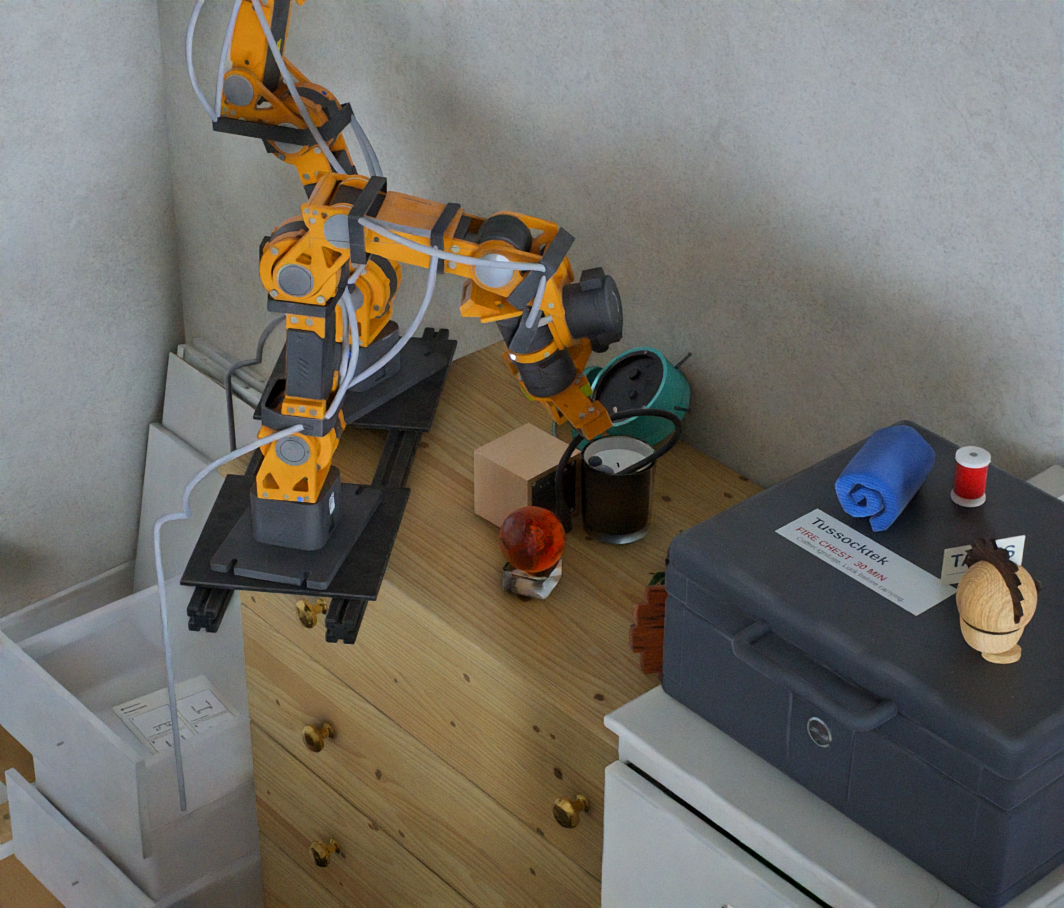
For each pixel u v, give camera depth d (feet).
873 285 7.849
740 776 6.127
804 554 6.052
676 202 8.479
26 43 10.441
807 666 5.861
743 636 5.869
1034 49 6.959
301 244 7.355
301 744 9.126
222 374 11.320
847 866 5.838
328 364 7.723
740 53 7.941
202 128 10.909
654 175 8.520
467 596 8.017
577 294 7.407
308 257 7.425
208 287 11.413
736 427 8.676
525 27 8.788
